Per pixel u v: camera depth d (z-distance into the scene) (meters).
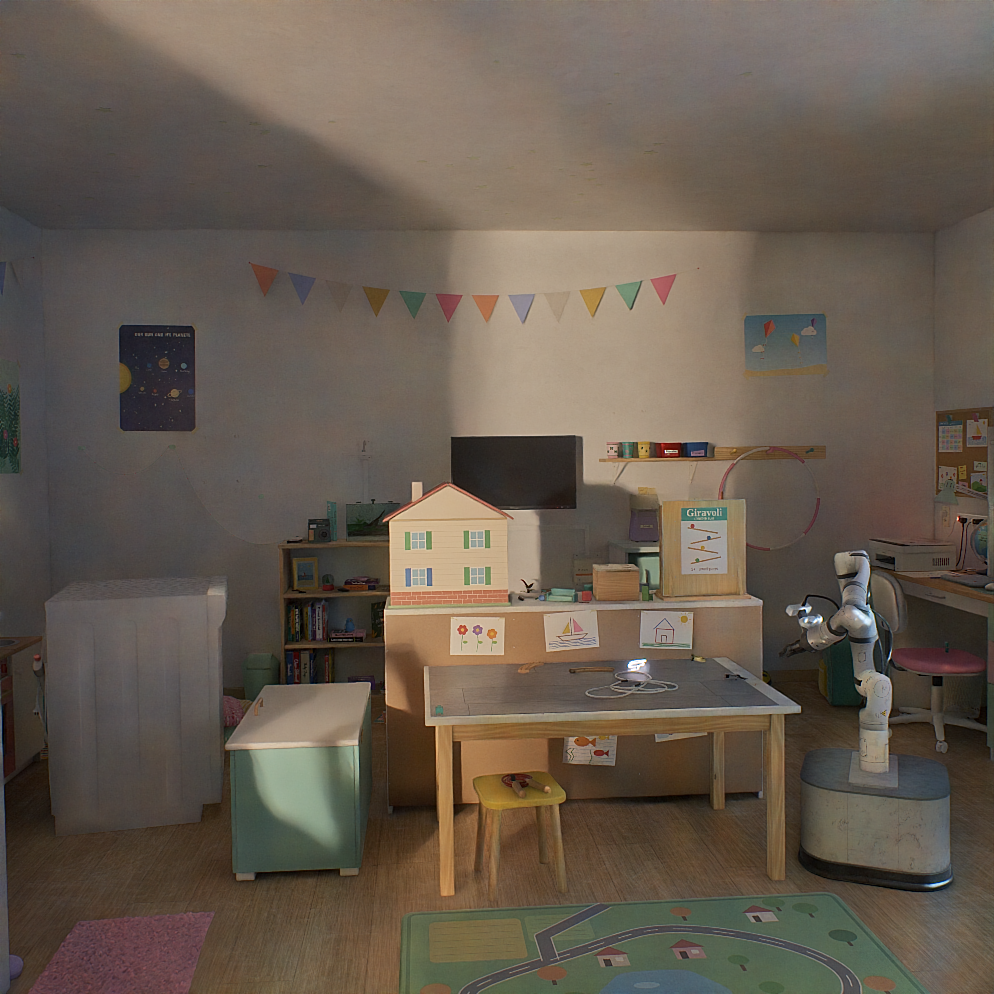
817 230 5.735
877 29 2.989
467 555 3.796
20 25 2.883
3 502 4.893
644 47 3.100
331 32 2.959
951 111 3.729
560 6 2.807
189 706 3.701
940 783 3.181
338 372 5.583
